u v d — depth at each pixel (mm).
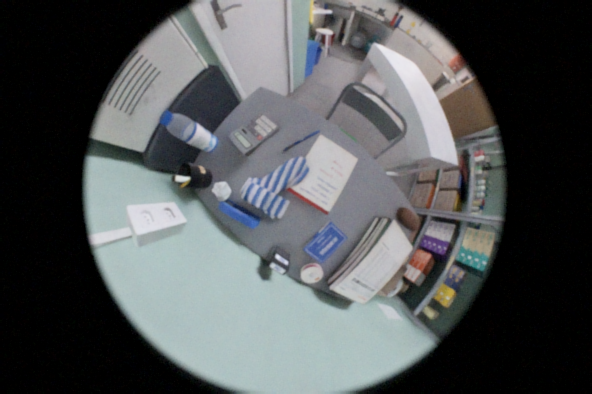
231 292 147
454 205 404
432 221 575
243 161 325
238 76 496
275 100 334
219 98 262
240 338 72
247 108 333
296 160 310
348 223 318
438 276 357
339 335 137
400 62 346
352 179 323
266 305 165
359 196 321
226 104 306
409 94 334
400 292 570
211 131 336
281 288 244
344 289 241
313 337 121
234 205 312
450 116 530
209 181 308
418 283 424
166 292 60
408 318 258
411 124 399
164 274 78
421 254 519
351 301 303
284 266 234
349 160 318
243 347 60
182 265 118
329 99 1112
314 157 318
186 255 141
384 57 359
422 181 902
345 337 132
